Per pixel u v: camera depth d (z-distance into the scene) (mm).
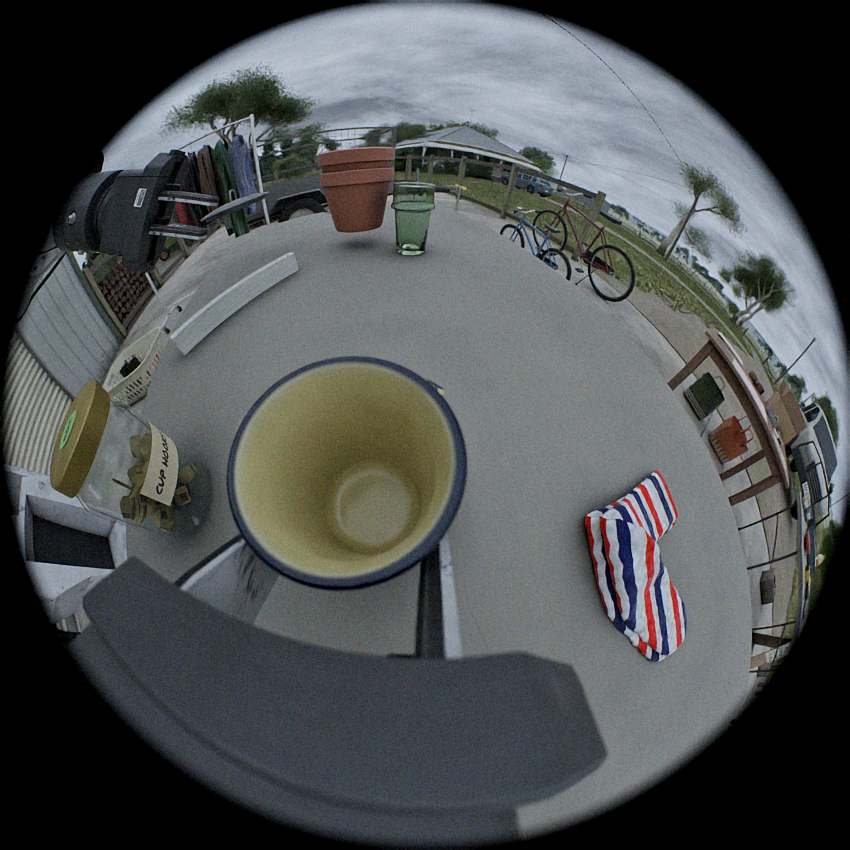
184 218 715
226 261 380
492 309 290
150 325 1421
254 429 75
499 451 189
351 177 232
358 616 121
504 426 201
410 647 113
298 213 1839
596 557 139
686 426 232
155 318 1484
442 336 251
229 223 1550
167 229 80
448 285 312
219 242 2759
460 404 208
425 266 341
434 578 55
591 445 199
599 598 130
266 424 81
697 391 1306
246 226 1287
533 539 155
